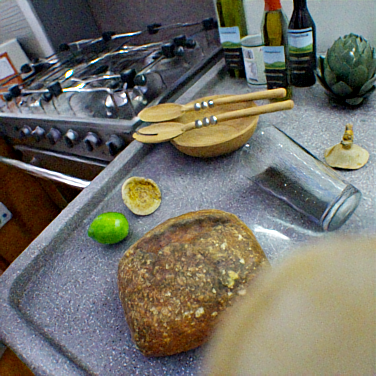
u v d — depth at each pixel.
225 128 0.575
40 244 0.426
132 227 0.446
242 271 0.274
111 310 0.349
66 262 0.426
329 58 0.510
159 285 0.268
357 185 0.392
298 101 0.593
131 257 0.310
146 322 0.261
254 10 0.703
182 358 0.287
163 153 0.574
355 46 0.468
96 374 0.293
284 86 0.572
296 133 0.515
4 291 0.373
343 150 0.418
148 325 0.261
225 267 0.272
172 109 0.575
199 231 0.311
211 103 0.535
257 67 0.646
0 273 1.745
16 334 0.319
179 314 0.259
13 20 1.220
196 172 0.505
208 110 0.597
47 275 0.416
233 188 0.453
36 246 0.425
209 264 0.272
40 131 0.883
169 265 0.273
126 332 0.323
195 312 0.257
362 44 0.469
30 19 1.144
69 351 0.320
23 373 1.229
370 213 0.354
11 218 1.231
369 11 0.578
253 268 0.277
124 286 0.297
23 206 1.271
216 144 0.463
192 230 0.309
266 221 0.390
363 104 0.530
